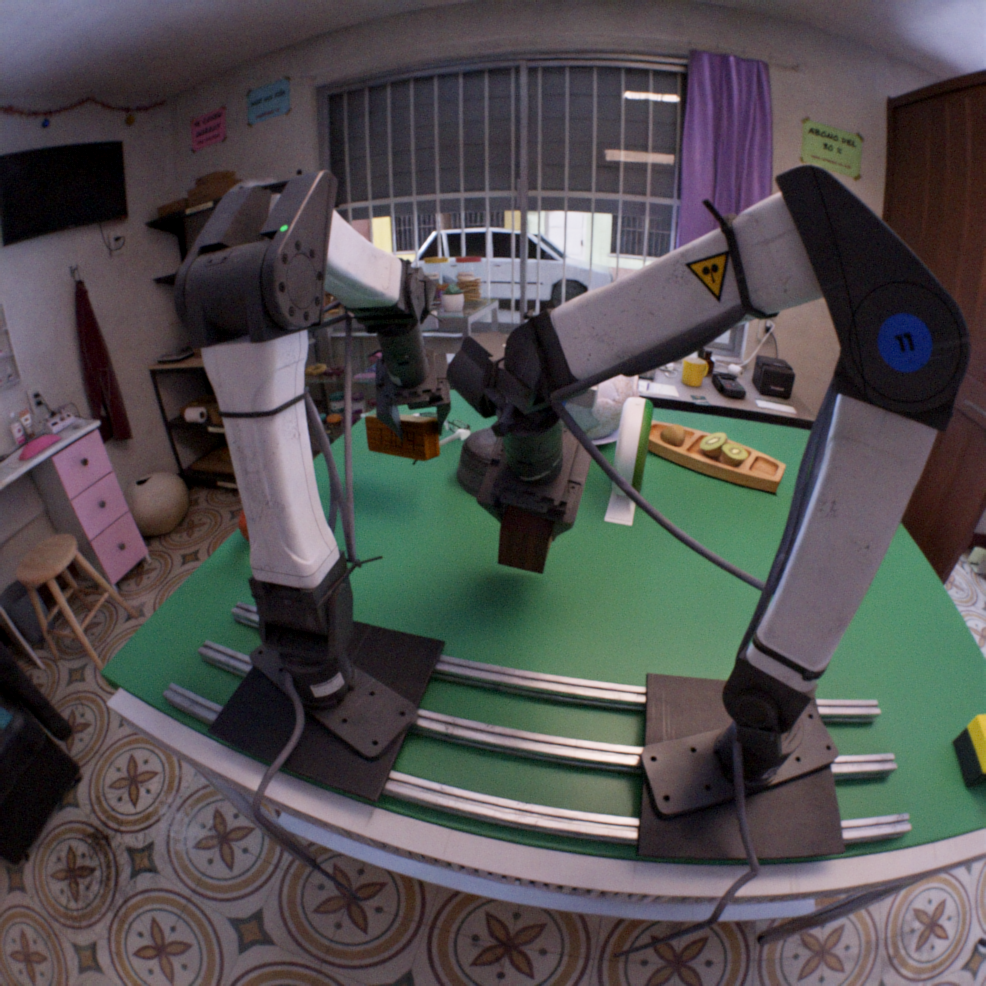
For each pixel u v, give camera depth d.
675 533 0.339
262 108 1.619
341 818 0.345
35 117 0.885
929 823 0.265
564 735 0.424
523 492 0.484
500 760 0.402
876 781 0.326
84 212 1.355
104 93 1.183
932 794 0.290
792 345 1.720
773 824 0.297
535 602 0.587
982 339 0.844
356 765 0.367
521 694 0.465
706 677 0.474
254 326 0.255
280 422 0.302
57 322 1.460
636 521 0.736
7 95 0.659
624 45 1.243
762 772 0.312
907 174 1.053
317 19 1.227
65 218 1.267
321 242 0.282
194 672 0.465
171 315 2.162
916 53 0.753
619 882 0.296
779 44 1.055
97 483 1.540
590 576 0.628
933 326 0.134
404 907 0.831
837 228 0.150
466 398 0.432
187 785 1.030
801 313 1.639
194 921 0.692
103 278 1.651
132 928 0.609
